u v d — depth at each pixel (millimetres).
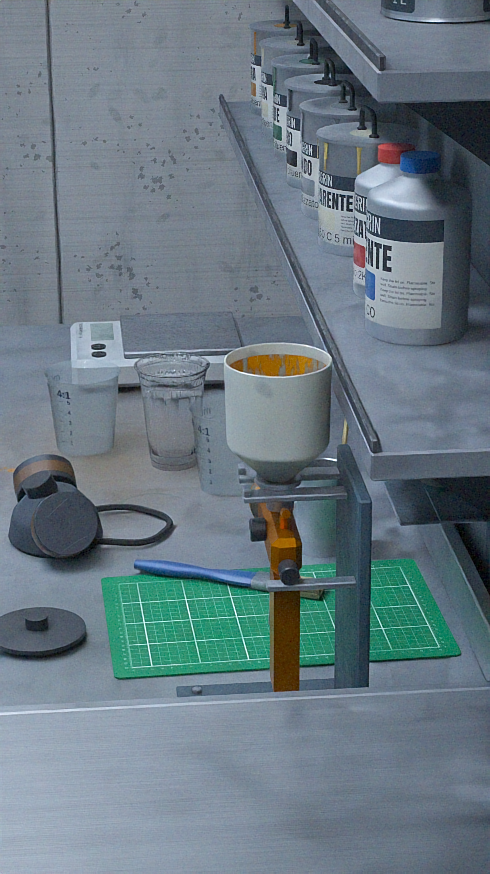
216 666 1932
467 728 1477
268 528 1721
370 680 1907
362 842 1330
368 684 1715
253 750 1449
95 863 1308
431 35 1578
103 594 2091
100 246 3107
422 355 1768
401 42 1546
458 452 1542
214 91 3033
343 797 1385
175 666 1932
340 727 1480
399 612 2044
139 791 1395
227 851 1320
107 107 3026
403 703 1515
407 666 1934
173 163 3069
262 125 2694
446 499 1820
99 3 2967
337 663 1837
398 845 1326
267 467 1700
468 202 1771
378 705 1513
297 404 1667
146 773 1418
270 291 3162
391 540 2229
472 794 1387
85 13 2970
